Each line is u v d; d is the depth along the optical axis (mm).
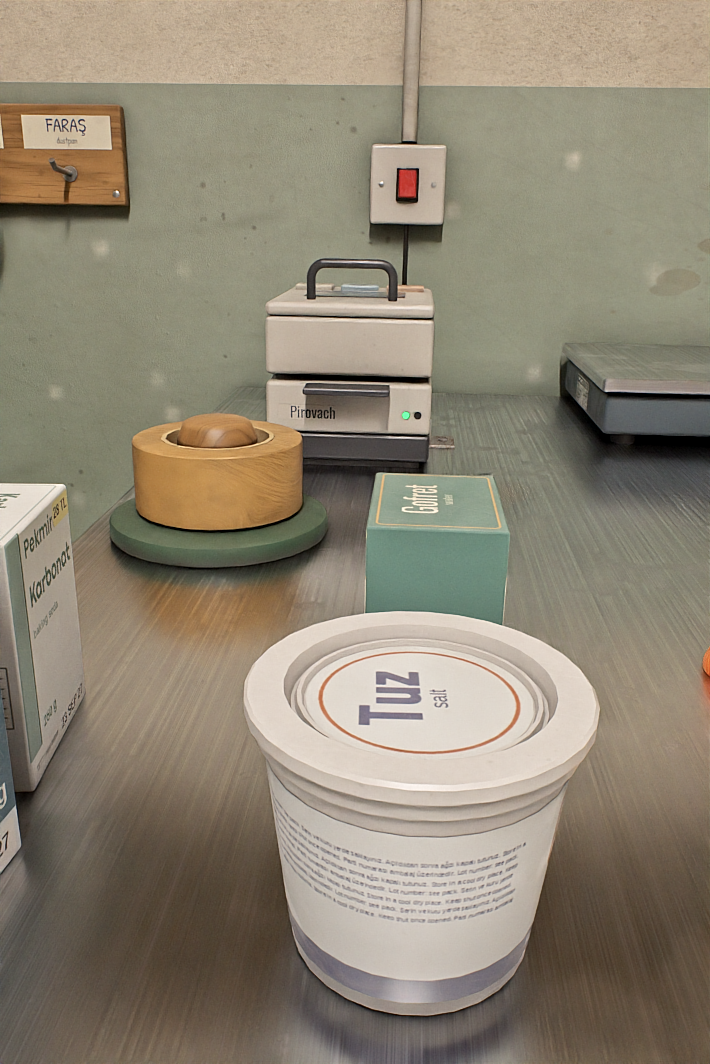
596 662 446
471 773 210
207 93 1043
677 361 952
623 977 261
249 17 1013
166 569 554
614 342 1105
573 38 998
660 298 1084
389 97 1031
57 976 258
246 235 1092
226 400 1060
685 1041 241
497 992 255
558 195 1053
